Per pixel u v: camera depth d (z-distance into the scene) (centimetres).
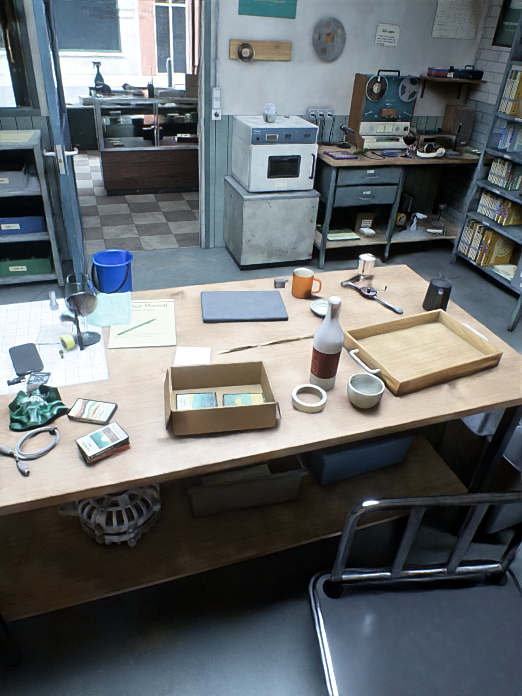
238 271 385.6
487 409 142.6
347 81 377.7
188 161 520.2
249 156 339.0
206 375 137.7
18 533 164.7
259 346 159.5
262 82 358.9
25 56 304.7
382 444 185.4
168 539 166.4
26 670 148.8
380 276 207.4
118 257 345.6
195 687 148.0
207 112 357.5
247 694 147.2
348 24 354.7
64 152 257.8
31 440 120.4
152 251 407.9
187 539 166.8
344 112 390.8
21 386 136.7
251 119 348.9
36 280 341.8
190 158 519.1
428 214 466.9
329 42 357.7
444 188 459.6
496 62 381.8
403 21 365.3
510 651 133.4
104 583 152.3
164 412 131.4
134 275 370.6
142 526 157.5
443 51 387.7
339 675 126.7
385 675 127.2
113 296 180.3
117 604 167.6
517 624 139.8
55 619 162.1
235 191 363.6
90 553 160.4
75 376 141.6
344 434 128.3
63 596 148.0
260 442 124.3
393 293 195.3
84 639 157.5
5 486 108.6
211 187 391.1
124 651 155.3
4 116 319.0
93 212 475.7
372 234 405.6
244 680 150.4
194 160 521.6
